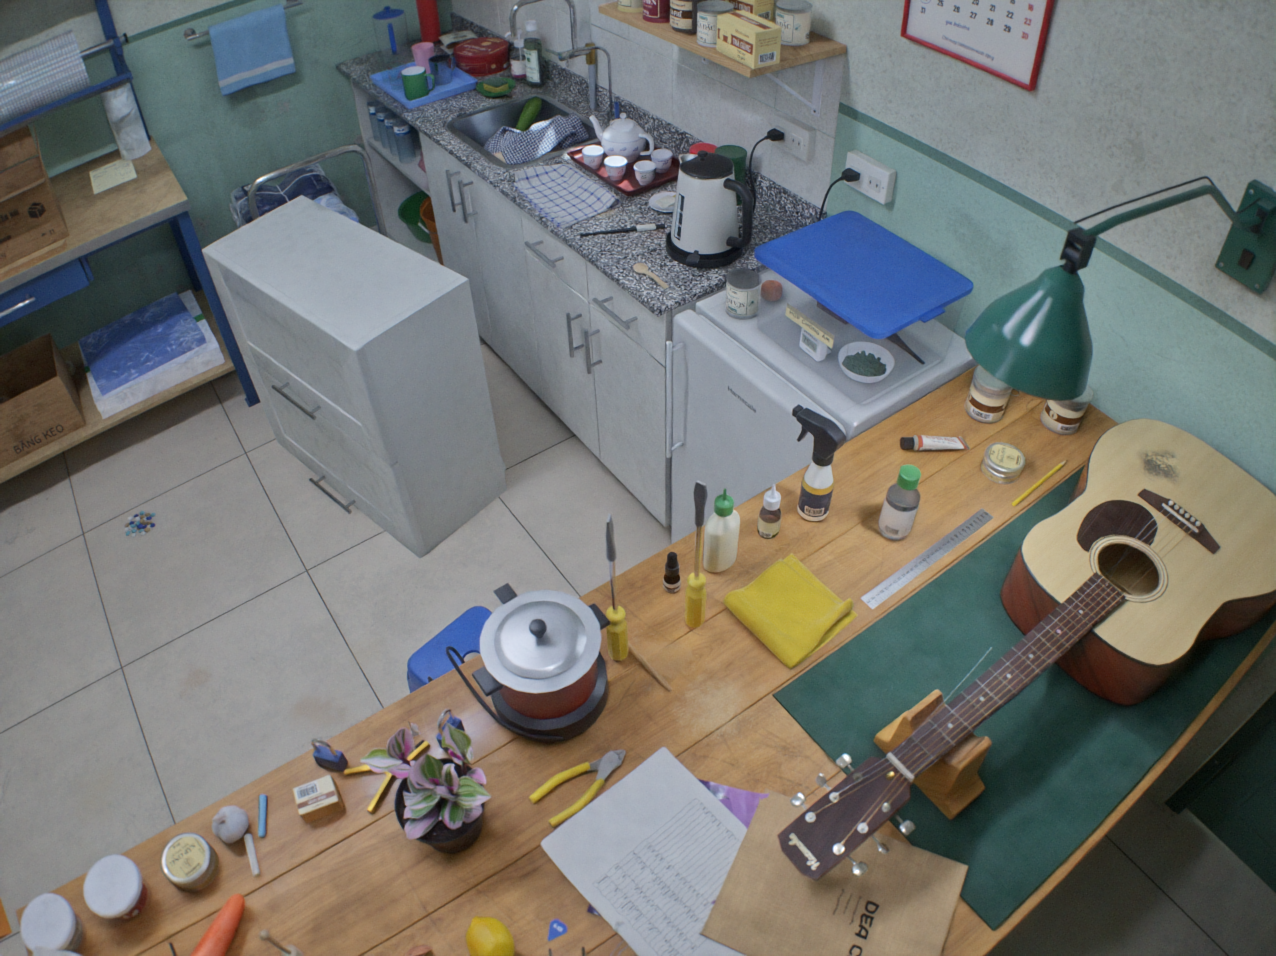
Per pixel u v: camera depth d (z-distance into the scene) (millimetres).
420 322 2067
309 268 2188
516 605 1173
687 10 1718
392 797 1138
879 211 1885
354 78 2894
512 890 1053
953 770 1034
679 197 1917
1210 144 1193
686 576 1380
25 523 2632
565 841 1081
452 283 2111
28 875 1836
